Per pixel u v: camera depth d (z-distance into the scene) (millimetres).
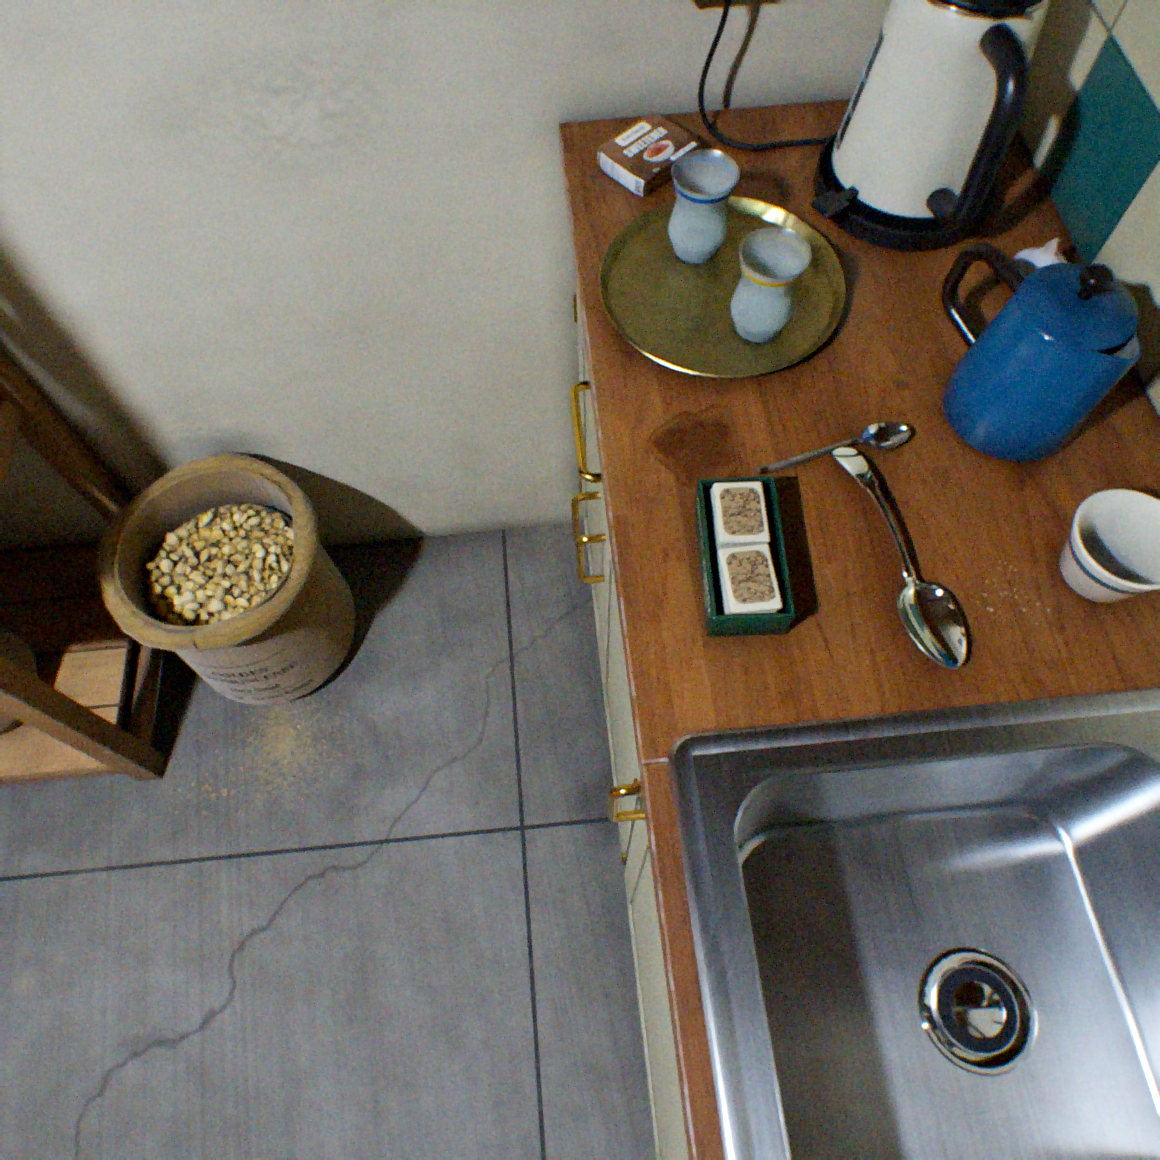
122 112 921
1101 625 677
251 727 1593
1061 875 727
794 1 883
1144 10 734
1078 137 835
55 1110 1326
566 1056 1342
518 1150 1289
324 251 1107
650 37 902
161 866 1485
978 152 721
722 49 921
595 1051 1345
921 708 650
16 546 1657
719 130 950
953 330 815
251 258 1106
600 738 1568
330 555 1752
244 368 1283
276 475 1412
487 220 1088
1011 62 671
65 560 1645
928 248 856
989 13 681
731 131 949
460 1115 1310
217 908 1452
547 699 1604
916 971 697
